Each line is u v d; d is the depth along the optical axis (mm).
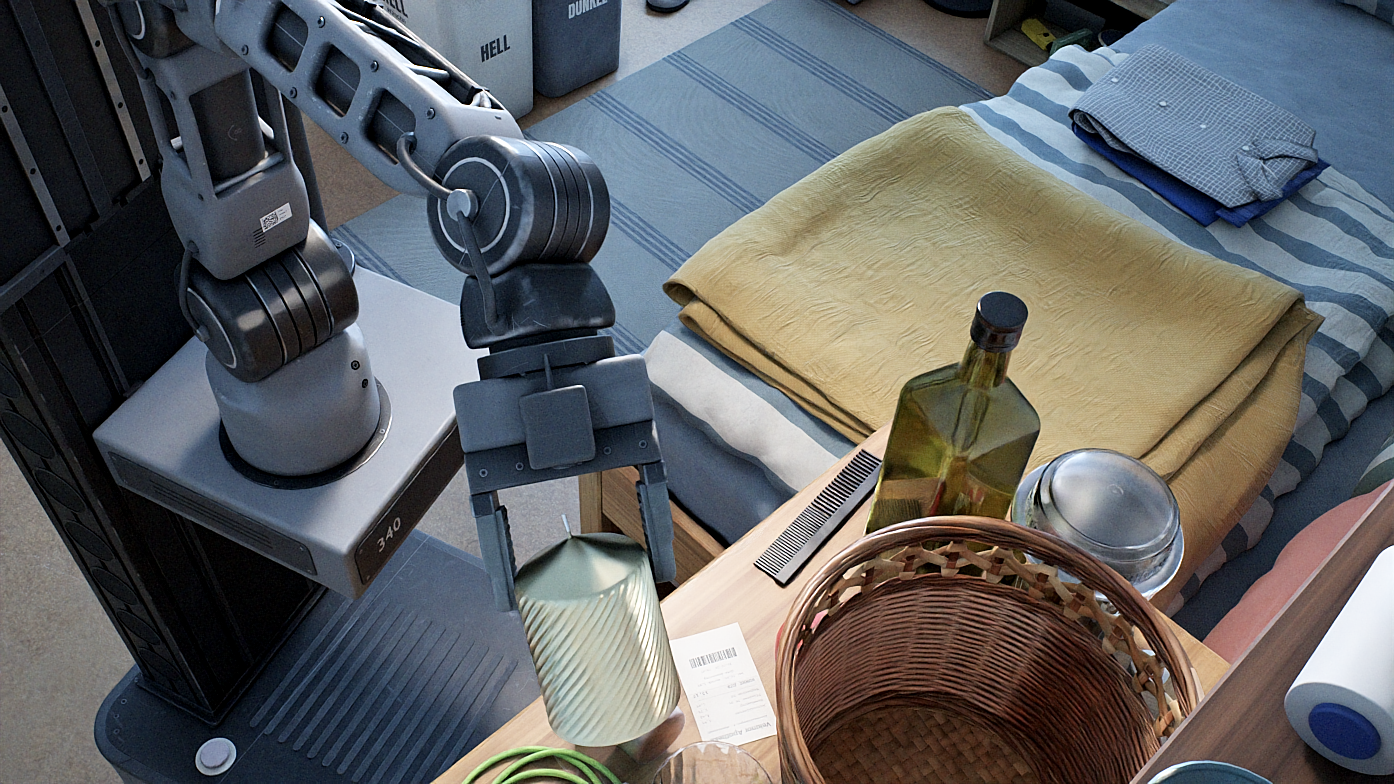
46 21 960
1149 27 2237
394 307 1272
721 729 926
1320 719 544
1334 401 1602
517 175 594
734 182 2636
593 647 593
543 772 896
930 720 925
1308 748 564
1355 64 2175
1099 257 1588
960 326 1538
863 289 1573
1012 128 1849
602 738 610
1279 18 2263
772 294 1542
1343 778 555
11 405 1143
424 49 693
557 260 631
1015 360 1502
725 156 2692
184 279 980
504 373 609
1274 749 563
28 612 1933
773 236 1606
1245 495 1418
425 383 1207
